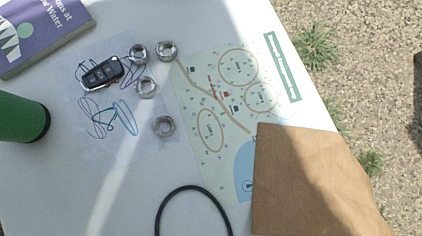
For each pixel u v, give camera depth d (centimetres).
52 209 37.1
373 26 124.9
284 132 38.8
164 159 38.7
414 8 127.7
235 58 41.7
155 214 37.2
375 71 121.0
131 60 39.7
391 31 124.6
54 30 40.5
